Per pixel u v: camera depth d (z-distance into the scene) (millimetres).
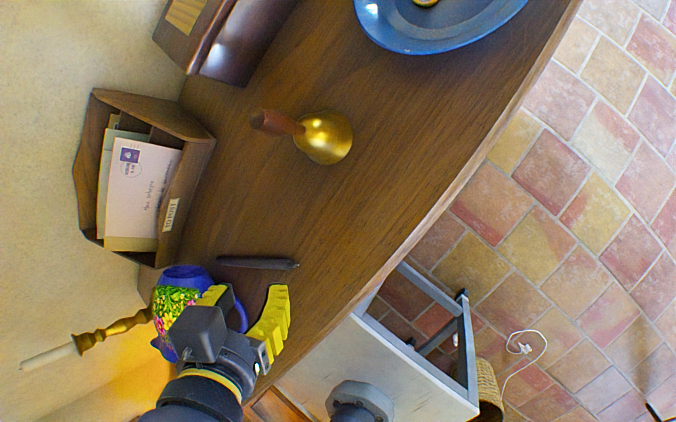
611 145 592
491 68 157
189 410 80
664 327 480
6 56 118
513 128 770
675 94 407
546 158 726
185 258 369
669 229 482
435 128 185
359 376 480
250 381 116
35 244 256
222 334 118
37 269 274
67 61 183
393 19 178
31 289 273
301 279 263
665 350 464
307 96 233
